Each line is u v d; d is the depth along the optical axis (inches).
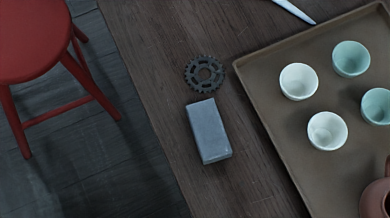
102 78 67.21
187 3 37.42
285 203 32.29
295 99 33.21
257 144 33.65
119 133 64.55
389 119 33.14
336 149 33.33
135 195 61.80
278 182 32.76
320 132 33.49
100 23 70.07
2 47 49.21
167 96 34.88
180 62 35.76
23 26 50.01
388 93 33.02
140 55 35.98
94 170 62.92
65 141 64.24
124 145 64.00
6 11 50.60
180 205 61.34
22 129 58.37
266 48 35.13
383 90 33.00
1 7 50.75
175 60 35.82
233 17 36.98
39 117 58.50
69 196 61.82
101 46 68.85
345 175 32.72
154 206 61.32
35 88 66.79
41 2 50.87
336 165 32.95
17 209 61.32
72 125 64.97
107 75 67.35
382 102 33.78
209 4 37.37
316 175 32.74
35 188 62.19
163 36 36.49
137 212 61.09
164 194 61.82
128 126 64.87
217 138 32.78
